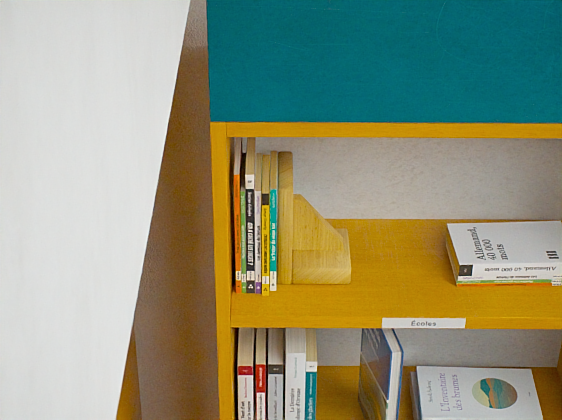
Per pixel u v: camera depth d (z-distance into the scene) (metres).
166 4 0.549
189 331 1.947
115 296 0.379
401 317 1.579
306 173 1.750
